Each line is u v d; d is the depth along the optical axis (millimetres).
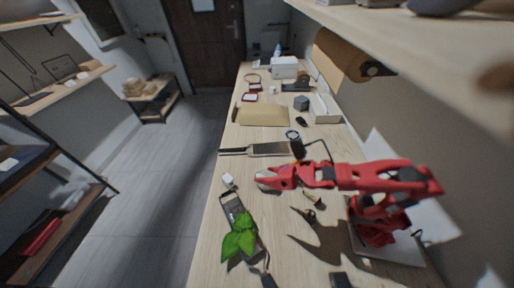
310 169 342
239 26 2207
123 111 2055
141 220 1363
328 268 388
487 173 289
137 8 2096
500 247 275
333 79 577
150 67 2572
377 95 561
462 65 119
